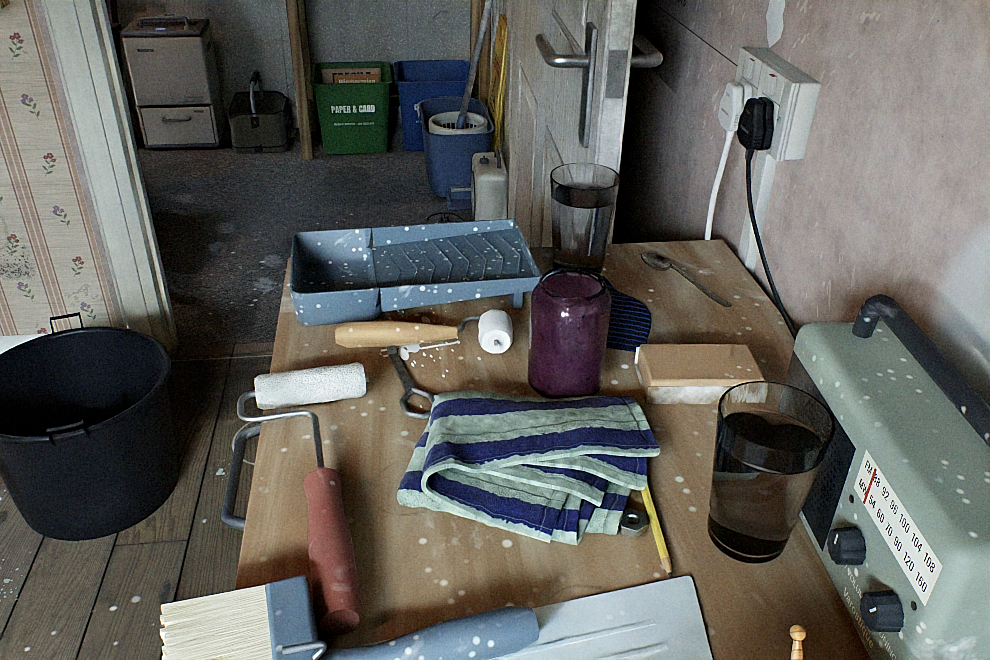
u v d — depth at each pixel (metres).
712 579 0.628
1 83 1.826
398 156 3.500
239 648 0.528
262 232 2.885
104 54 1.843
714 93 1.158
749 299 0.978
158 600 1.581
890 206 0.766
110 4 2.612
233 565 1.656
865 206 0.807
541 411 0.744
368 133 3.470
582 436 0.714
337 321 0.910
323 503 0.646
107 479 1.634
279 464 0.726
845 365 0.613
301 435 0.759
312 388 0.778
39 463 1.564
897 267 0.761
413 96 3.408
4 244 2.021
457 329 0.878
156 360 1.797
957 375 0.529
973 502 0.496
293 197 3.134
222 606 0.555
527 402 0.764
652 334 0.911
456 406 0.734
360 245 1.023
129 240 2.050
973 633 0.495
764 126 0.919
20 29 1.774
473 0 3.523
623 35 1.012
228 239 2.836
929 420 0.560
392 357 0.859
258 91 3.642
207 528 1.737
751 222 0.975
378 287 0.944
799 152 0.915
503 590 0.616
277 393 0.772
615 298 0.966
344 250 1.022
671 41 1.317
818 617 0.601
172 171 3.321
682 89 1.280
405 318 0.929
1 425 1.739
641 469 0.708
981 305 0.655
